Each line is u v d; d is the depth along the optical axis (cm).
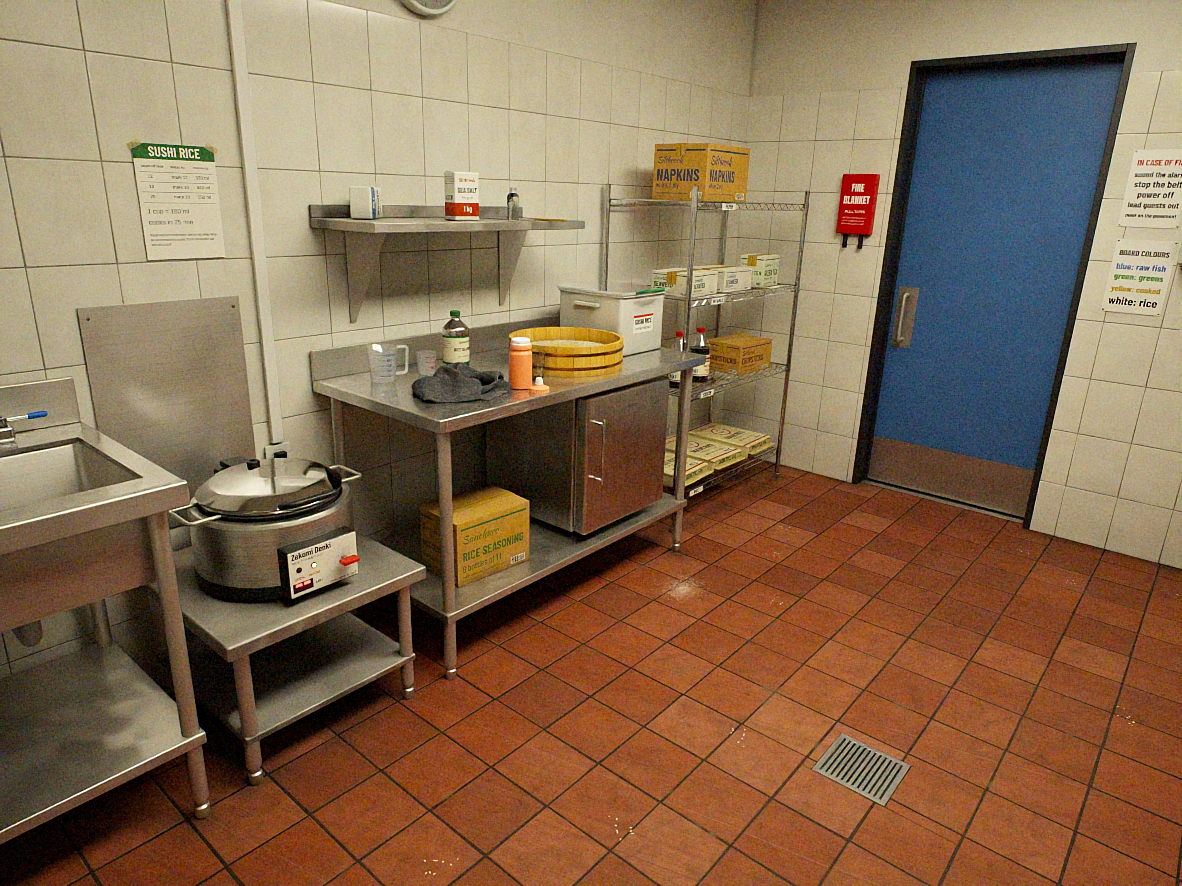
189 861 174.7
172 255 210.2
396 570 217.6
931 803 197.8
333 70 234.0
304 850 178.3
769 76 403.2
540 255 318.7
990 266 365.2
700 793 198.9
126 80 193.6
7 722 181.8
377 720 222.7
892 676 250.5
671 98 362.0
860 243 388.7
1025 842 186.7
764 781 203.8
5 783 163.5
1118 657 265.0
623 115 338.9
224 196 217.8
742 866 177.5
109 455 176.2
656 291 298.2
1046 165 342.1
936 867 179.0
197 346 220.5
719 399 459.8
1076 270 343.2
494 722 223.2
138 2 191.9
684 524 362.2
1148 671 257.3
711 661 255.7
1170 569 331.6
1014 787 204.2
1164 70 300.4
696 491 362.8
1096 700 241.4
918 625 281.7
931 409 397.1
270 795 194.1
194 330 218.9
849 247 395.0
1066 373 344.0
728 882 173.2
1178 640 276.6
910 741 220.6
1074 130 332.7
